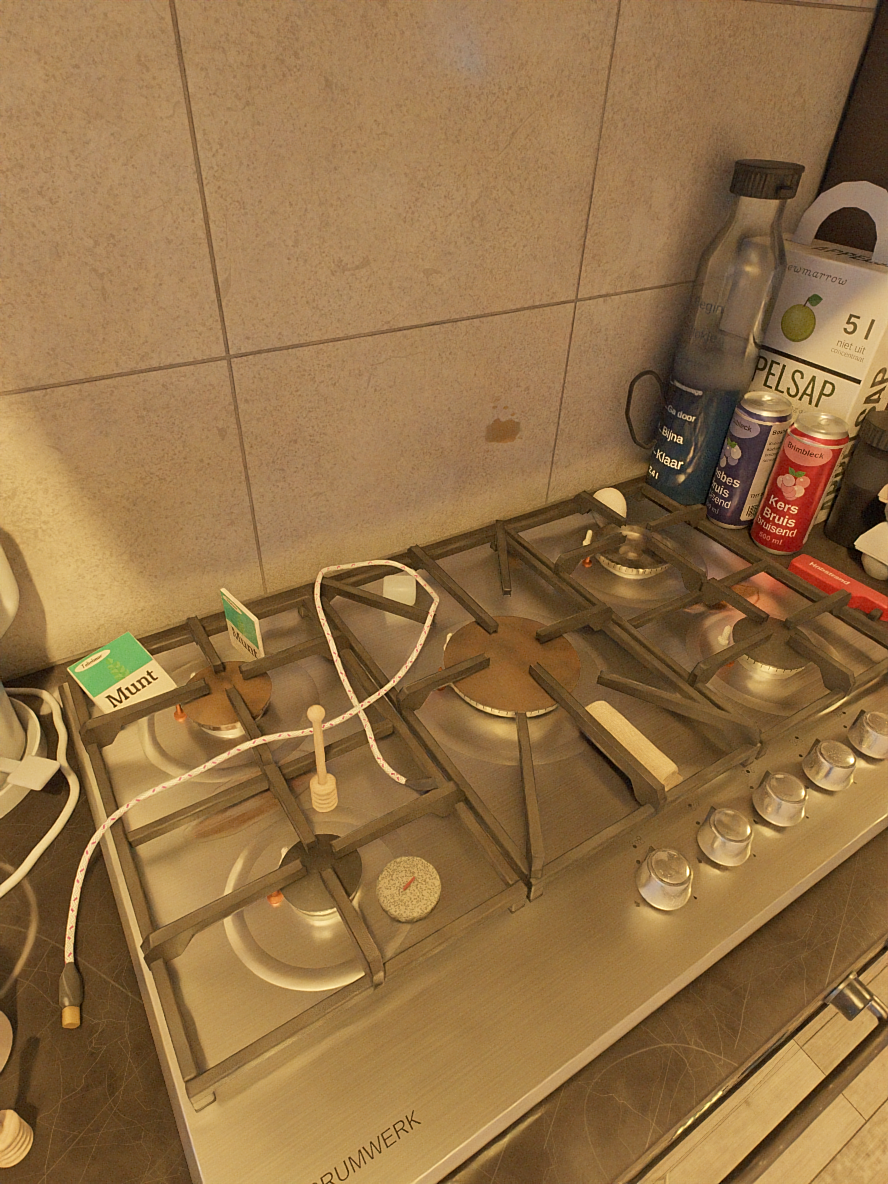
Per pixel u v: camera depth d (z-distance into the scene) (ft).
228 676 2.077
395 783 1.904
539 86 2.068
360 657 2.175
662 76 2.268
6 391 1.767
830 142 2.841
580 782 1.928
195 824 1.784
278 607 2.351
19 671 2.201
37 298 1.690
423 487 2.684
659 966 1.549
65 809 1.810
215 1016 1.439
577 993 1.499
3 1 1.390
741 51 2.377
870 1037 2.172
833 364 2.672
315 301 2.061
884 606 2.534
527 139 2.139
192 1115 1.307
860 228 2.868
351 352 2.213
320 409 2.264
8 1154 1.237
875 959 2.258
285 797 1.690
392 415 2.426
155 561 2.245
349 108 1.829
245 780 1.894
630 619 2.357
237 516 2.316
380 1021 1.443
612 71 2.165
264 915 1.607
